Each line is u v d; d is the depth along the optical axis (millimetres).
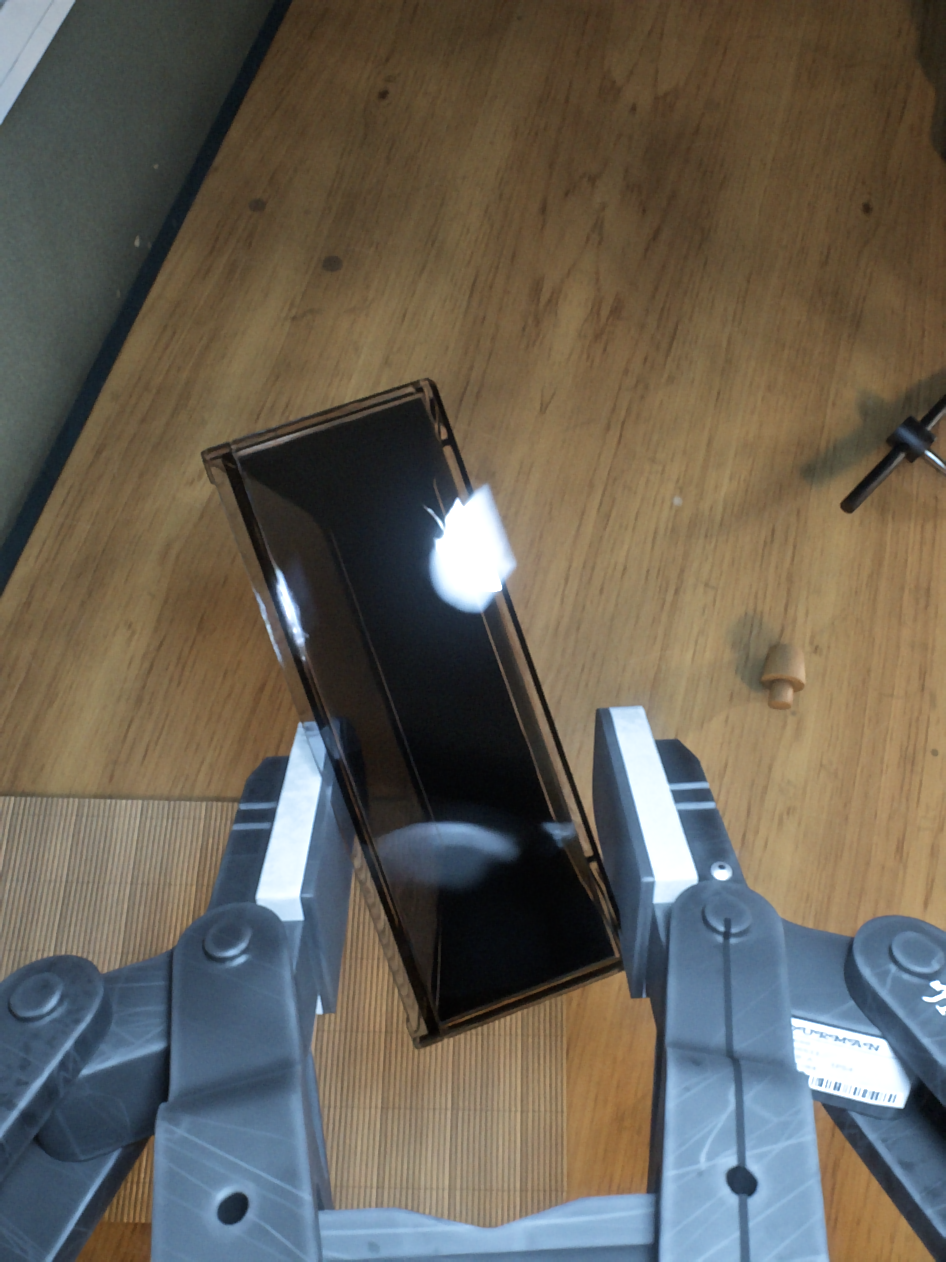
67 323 559
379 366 589
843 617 540
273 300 603
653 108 664
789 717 520
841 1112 98
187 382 582
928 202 642
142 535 547
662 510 560
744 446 576
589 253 621
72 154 520
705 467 570
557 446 573
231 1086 77
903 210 639
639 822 110
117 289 603
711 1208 66
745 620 538
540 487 563
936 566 552
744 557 551
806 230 632
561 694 521
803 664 512
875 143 659
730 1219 65
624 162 647
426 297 607
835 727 519
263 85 663
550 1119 449
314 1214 67
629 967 113
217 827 490
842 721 520
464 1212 435
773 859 494
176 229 656
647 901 104
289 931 102
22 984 89
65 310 553
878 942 92
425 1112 449
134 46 549
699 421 581
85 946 470
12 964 466
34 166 491
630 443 575
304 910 102
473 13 691
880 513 563
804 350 600
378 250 618
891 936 93
